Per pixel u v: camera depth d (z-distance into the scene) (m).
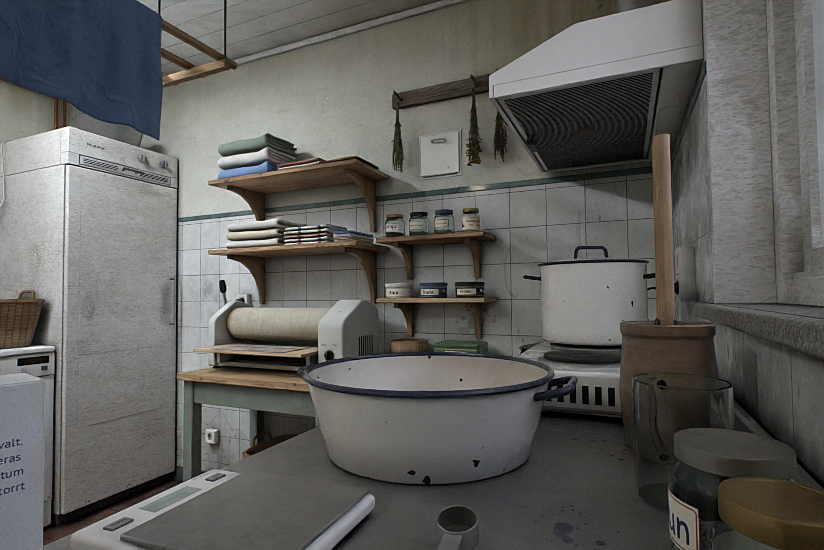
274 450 0.650
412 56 2.176
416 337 2.129
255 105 2.562
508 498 0.490
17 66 1.069
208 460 2.634
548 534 0.416
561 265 1.093
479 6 2.048
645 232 1.754
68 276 2.224
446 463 0.517
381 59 2.243
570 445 0.658
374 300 2.197
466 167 2.052
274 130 2.502
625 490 0.507
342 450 0.560
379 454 0.526
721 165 0.926
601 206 1.820
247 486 0.469
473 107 1.970
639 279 1.065
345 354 1.870
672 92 1.139
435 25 2.132
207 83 2.717
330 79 2.362
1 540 0.291
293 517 0.402
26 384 0.303
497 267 1.983
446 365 0.824
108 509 2.376
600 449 0.640
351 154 2.299
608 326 1.041
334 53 2.356
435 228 1.929
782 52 0.863
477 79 2.019
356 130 2.290
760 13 0.906
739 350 0.731
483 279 2.007
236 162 2.254
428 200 2.123
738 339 0.735
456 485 0.525
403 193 2.173
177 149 2.806
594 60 1.064
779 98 0.863
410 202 2.159
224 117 2.655
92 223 2.329
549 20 1.921
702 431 0.376
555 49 1.100
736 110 0.918
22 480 0.300
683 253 1.190
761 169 0.899
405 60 2.190
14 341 2.121
